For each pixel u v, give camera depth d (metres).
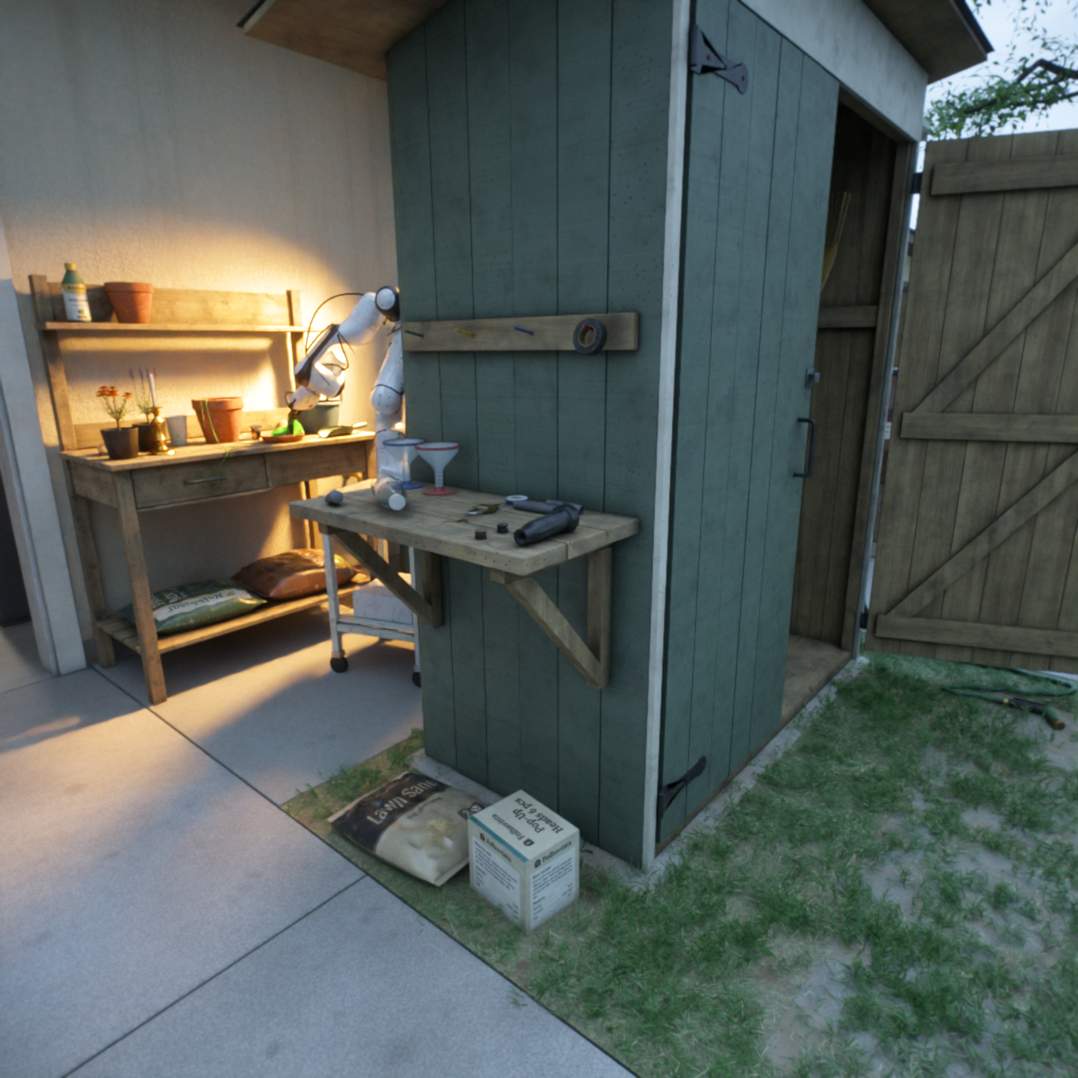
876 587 2.677
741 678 1.918
